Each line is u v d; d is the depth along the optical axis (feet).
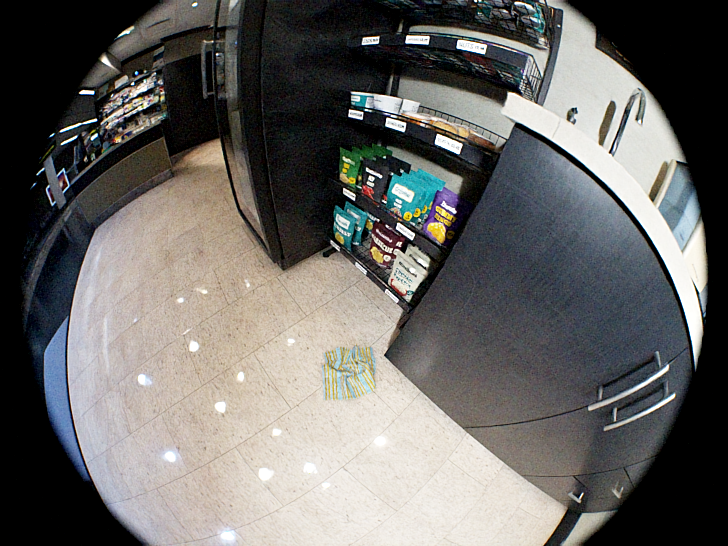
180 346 2.336
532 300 0.774
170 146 7.944
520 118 0.415
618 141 0.436
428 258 2.476
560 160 0.419
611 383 0.432
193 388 2.021
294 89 1.495
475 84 1.480
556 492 0.810
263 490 1.404
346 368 2.627
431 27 1.170
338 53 1.379
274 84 1.319
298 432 2.014
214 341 2.538
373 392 2.474
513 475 1.585
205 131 9.288
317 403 2.293
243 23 0.558
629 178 0.190
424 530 1.175
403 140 2.737
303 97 1.635
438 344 1.523
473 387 1.423
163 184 5.659
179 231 3.906
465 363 1.373
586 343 0.569
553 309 0.692
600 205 0.360
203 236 3.873
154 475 0.864
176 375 2.045
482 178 2.206
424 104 2.126
